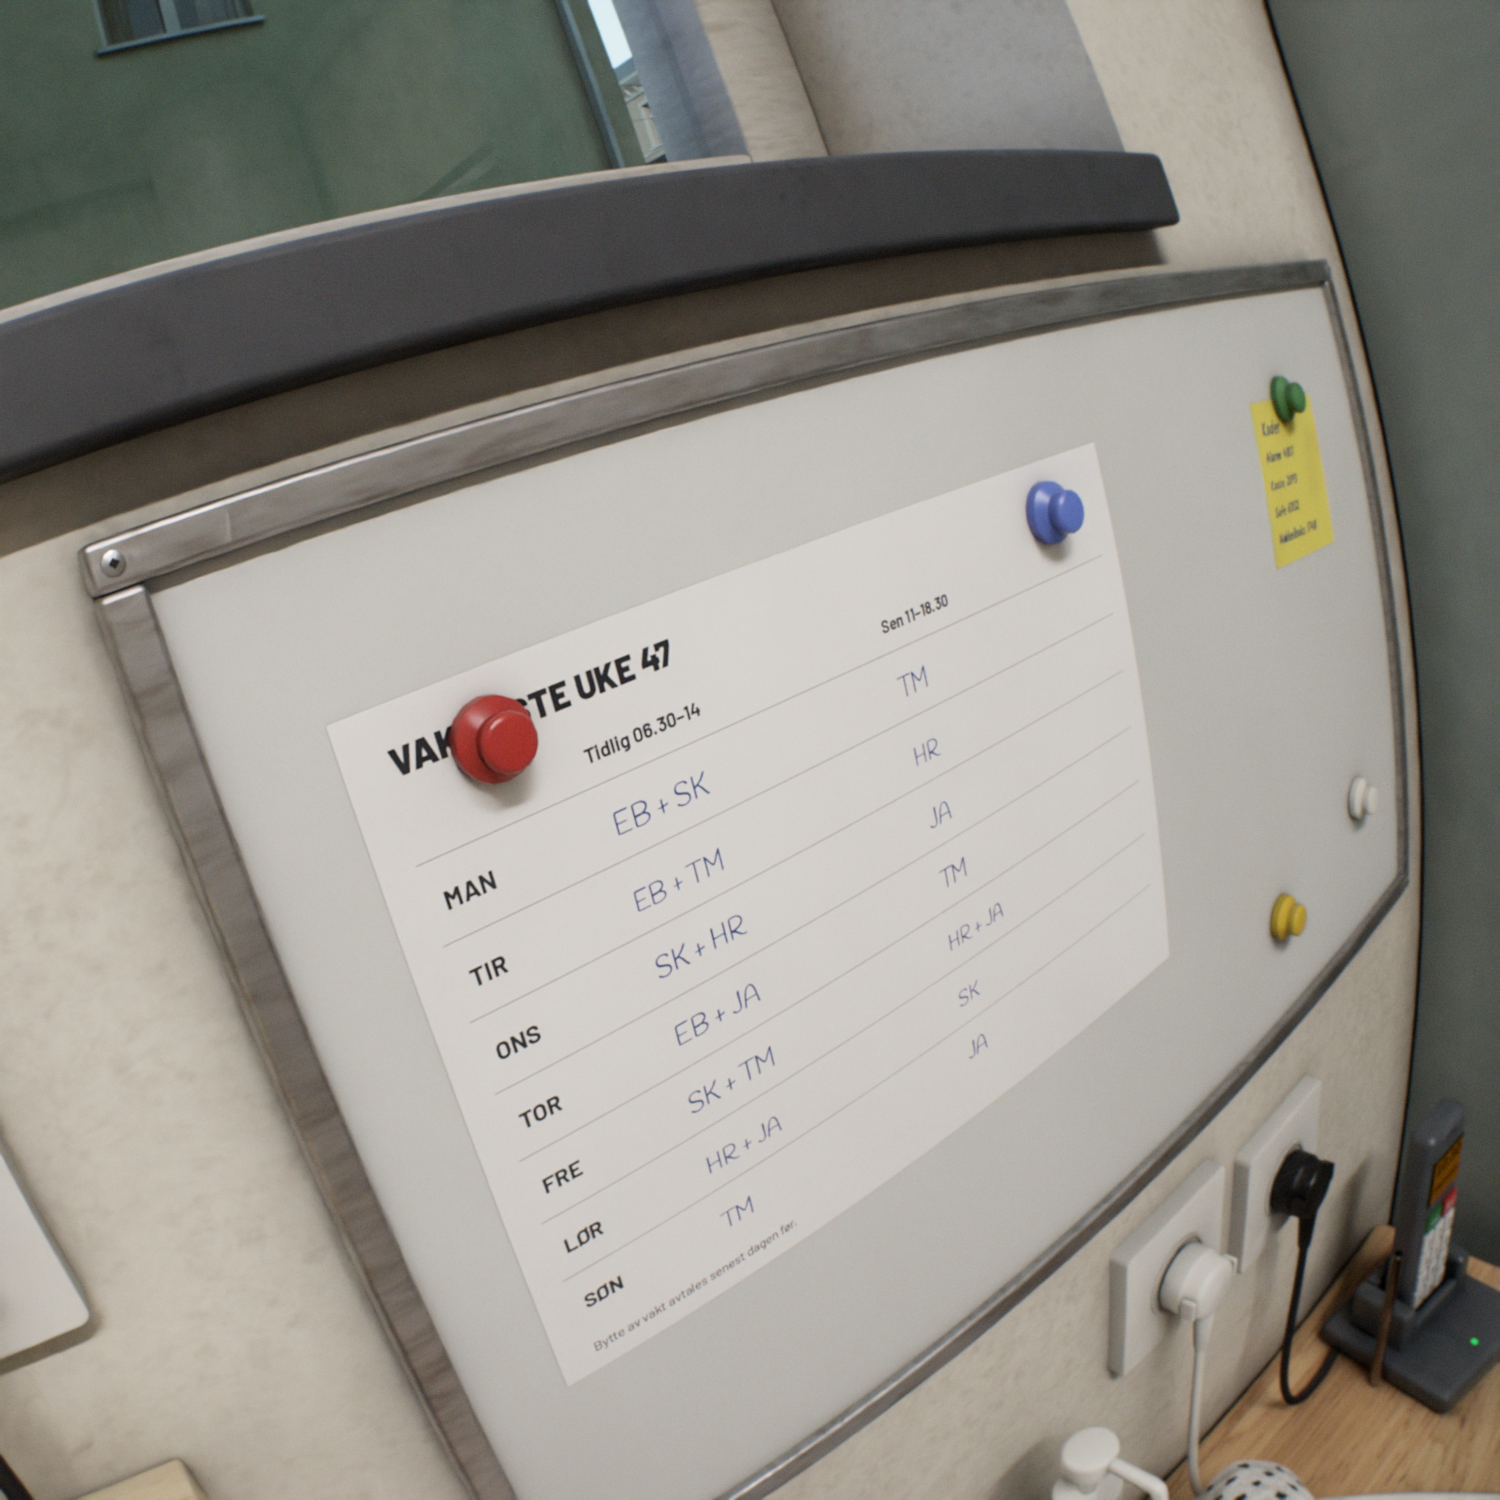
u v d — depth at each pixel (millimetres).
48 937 267
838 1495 415
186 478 271
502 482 296
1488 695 529
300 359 259
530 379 306
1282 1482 426
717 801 335
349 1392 314
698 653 327
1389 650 537
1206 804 451
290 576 275
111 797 271
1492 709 529
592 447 306
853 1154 375
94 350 239
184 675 267
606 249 290
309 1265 305
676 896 332
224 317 251
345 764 286
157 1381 288
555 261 284
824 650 346
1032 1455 480
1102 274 408
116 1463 284
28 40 6335
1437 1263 546
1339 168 487
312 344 260
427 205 477
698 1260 351
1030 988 406
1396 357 510
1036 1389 468
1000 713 383
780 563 336
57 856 267
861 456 346
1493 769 539
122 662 256
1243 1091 517
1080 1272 467
